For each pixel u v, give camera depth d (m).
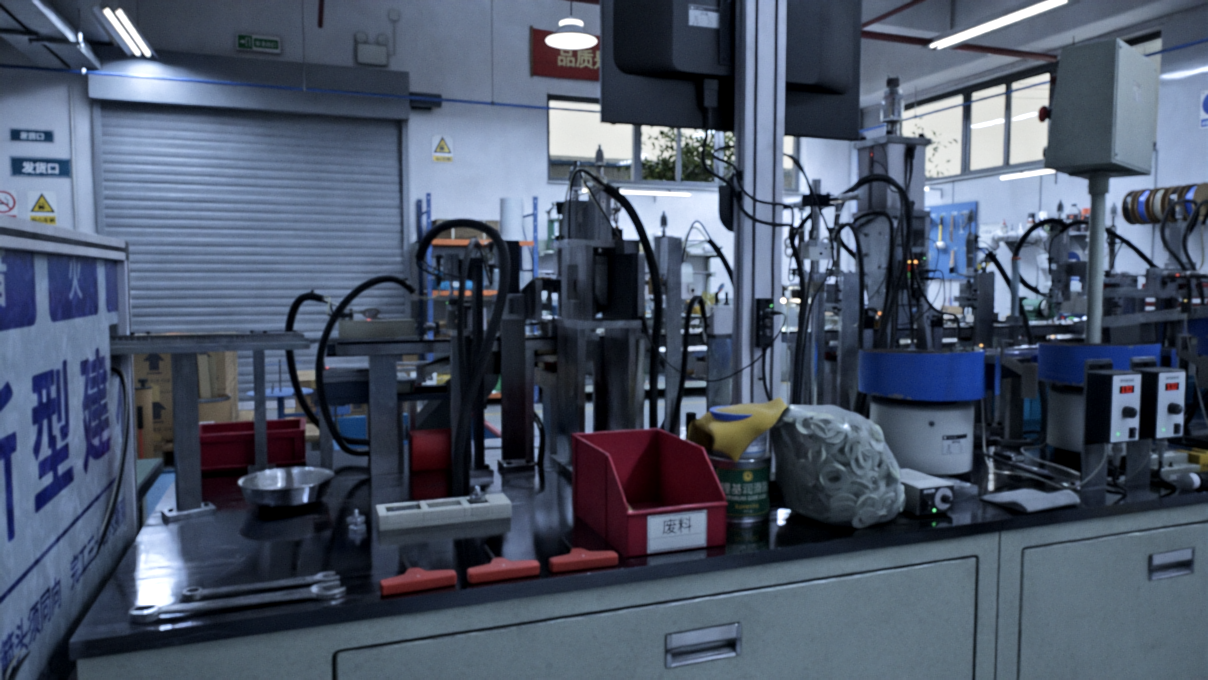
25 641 0.805
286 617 0.908
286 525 1.231
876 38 6.103
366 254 7.473
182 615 0.902
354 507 1.328
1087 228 6.375
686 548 1.121
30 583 0.823
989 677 1.285
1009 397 1.841
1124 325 1.959
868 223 1.951
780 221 1.466
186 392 1.264
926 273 1.897
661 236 1.748
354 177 7.414
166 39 6.851
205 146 6.984
